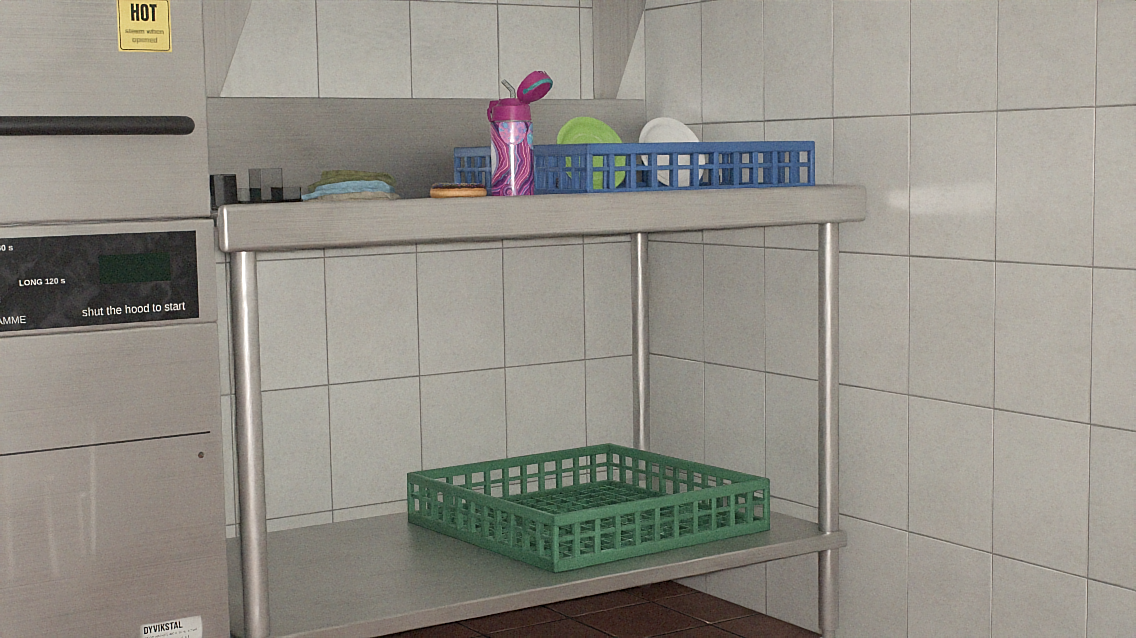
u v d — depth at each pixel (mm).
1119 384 2521
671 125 3142
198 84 2268
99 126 2123
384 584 2688
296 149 3076
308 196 2839
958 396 2812
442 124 3242
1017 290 2683
